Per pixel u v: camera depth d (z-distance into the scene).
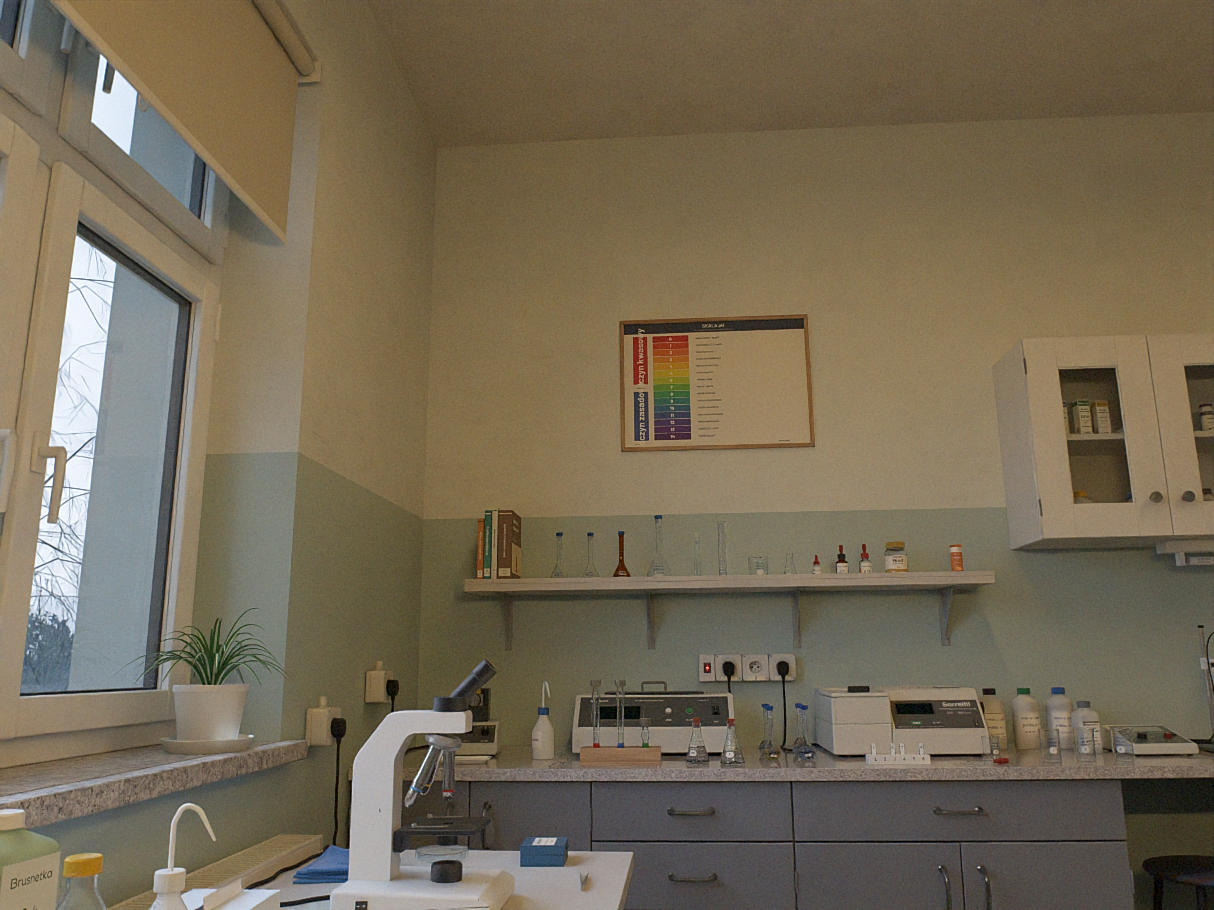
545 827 2.308
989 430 3.056
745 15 2.743
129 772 1.416
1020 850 2.211
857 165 3.294
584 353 3.223
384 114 2.816
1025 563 2.955
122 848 1.412
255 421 2.143
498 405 3.207
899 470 3.051
